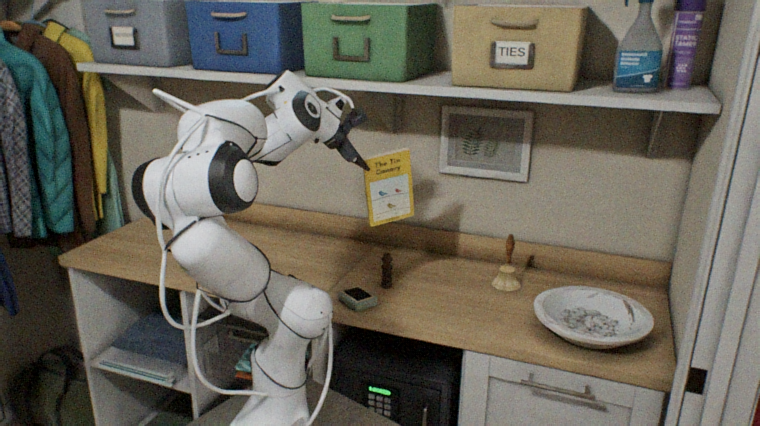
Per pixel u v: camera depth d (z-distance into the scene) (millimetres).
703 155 1491
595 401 1463
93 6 1865
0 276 1911
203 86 2157
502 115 1792
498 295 1738
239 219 2267
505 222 1915
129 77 2099
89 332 2108
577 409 1488
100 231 2425
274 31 1677
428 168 1950
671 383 1368
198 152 1000
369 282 1808
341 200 2103
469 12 1470
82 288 2053
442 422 1698
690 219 1550
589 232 1830
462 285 1795
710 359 1241
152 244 2064
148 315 2237
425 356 1769
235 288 1073
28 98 1947
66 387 2395
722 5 1530
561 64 1439
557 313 1602
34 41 1989
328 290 1758
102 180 2231
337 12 1592
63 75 1991
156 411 2479
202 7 1728
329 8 1596
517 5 1675
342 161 2053
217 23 1729
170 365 2101
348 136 2016
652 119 1669
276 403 1267
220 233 1017
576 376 1452
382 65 1594
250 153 1142
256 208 2223
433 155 1930
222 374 2112
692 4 1438
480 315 1630
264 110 2099
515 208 1889
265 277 1119
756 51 1051
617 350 1478
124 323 2262
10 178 1922
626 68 1442
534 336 1534
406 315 1627
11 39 2065
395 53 1570
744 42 1195
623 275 1817
